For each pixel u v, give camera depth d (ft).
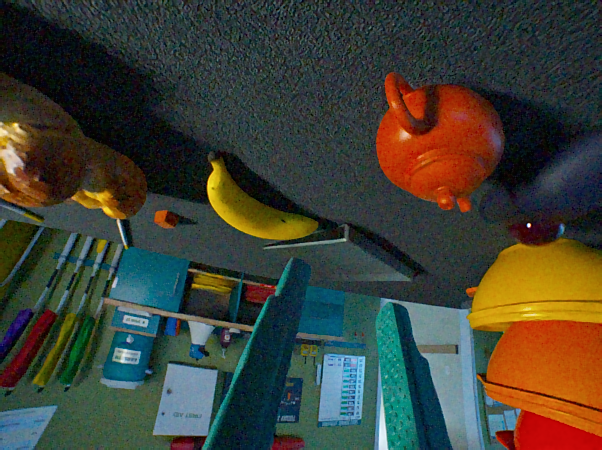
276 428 6.415
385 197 0.940
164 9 0.415
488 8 0.368
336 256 1.365
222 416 0.188
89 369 5.316
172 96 0.600
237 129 0.700
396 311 0.428
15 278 5.347
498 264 1.179
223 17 0.424
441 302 2.659
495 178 0.756
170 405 5.333
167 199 1.113
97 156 0.692
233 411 0.194
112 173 0.733
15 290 5.282
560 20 0.378
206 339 5.694
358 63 0.491
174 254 1.920
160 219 1.212
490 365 1.099
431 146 0.440
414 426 0.251
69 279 5.733
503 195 0.734
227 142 0.752
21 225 5.121
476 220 1.012
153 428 5.404
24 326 4.857
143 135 0.738
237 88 0.574
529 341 0.959
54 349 4.754
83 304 5.687
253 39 0.462
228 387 6.324
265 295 6.379
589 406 0.759
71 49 0.495
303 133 0.696
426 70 0.481
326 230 1.239
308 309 6.427
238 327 5.629
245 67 0.522
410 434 0.250
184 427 5.281
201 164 0.861
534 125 0.553
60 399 4.989
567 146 0.561
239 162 0.837
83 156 0.638
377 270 1.499
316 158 0.786
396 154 0.488
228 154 0.803
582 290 0.833
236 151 0.787
